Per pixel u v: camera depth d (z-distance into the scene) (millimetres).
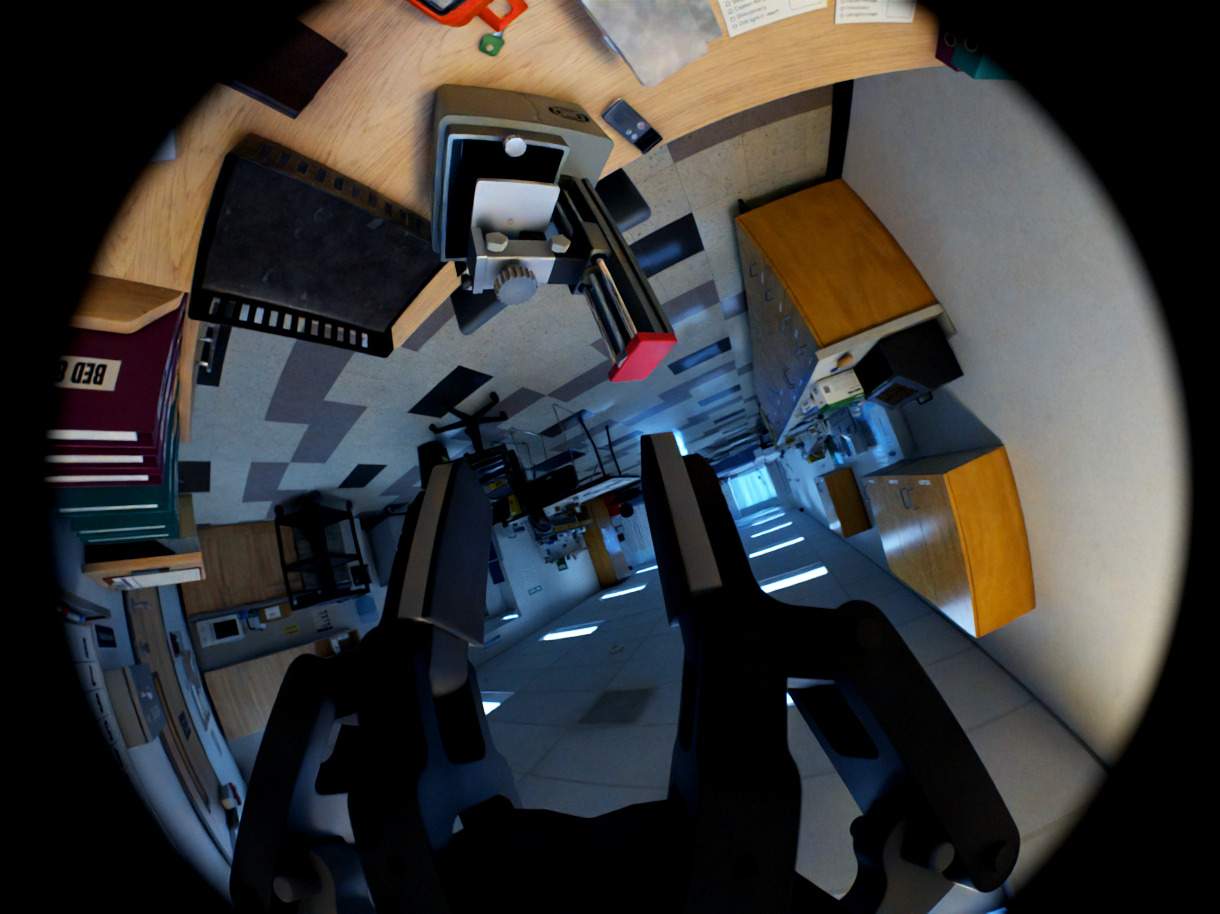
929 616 1716
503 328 1635
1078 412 396
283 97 69
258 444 1437
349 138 179
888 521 1642
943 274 748
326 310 385
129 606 381
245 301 267
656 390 3352
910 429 1536
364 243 319
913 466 1348
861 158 750
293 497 2318
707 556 51
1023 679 732
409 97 169
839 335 1046
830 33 139
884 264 933
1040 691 601
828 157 911
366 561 3557
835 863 580
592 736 2078
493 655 5124
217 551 1845
